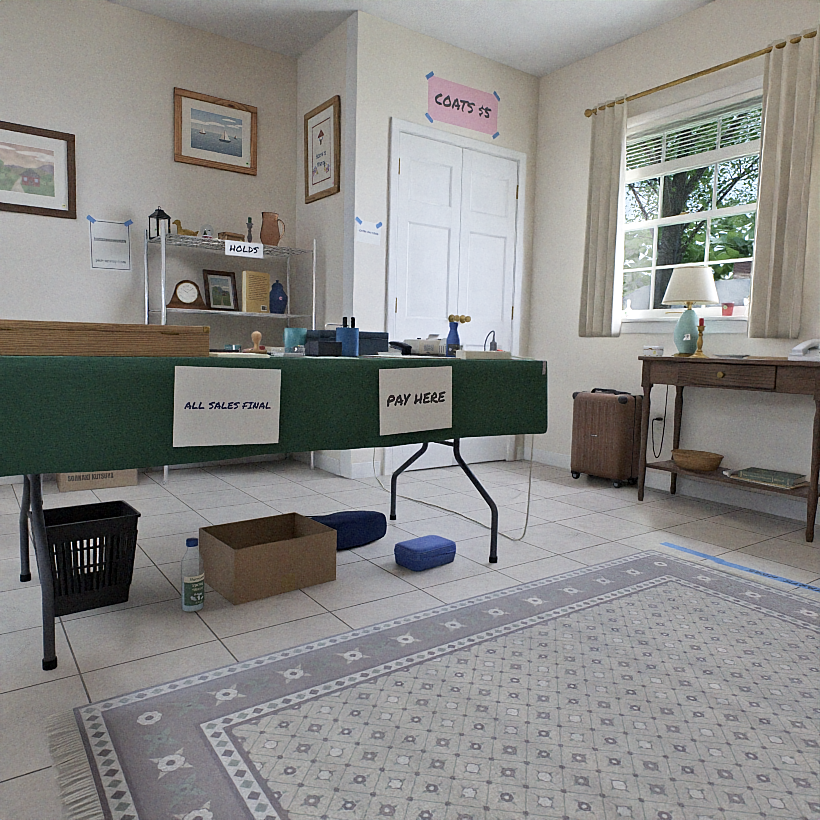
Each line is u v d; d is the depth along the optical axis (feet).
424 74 12.313
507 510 10.113
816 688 4.907
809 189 9.397
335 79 12.125
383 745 4.081
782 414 10.138
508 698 4.662
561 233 13.696
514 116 13.731
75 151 11.224
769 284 9.929
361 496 10.803
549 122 13.866
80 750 3.991
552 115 13.790
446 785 3.724
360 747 4.055
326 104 12.219
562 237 13.677
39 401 4.620
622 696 4.727
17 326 4.595
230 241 11.576
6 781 3.697
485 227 13.550
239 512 9.609
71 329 4.796
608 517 9.840
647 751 4.085
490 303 13.838
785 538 8.951
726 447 10.898
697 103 11.076
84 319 11.546
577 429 12.476
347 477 12.262
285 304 12.946
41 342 4.691
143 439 5.052
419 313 12.789
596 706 4.586
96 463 4.846
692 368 10.063
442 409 6.723
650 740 4.201
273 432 5.643
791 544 8.676
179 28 12.025
